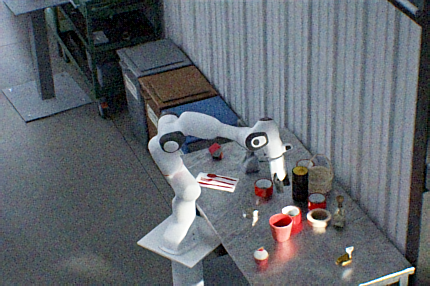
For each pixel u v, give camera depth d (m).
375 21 4.921
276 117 6.299
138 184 7.260
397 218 5.198
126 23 7.976
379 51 4.966
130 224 6.914
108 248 6.727
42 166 7.469
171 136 5.111
